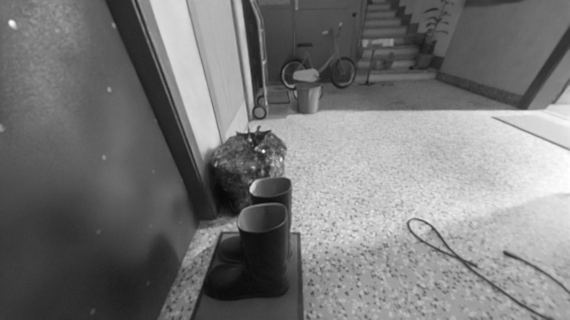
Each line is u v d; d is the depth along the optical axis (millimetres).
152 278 588
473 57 2416
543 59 1761
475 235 824
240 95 1625
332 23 2632
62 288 349
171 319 618
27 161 310
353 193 1052
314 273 718
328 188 1090
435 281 683
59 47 362
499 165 1211
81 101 389
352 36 2716
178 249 719
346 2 2495
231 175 777
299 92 1923
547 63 1725
